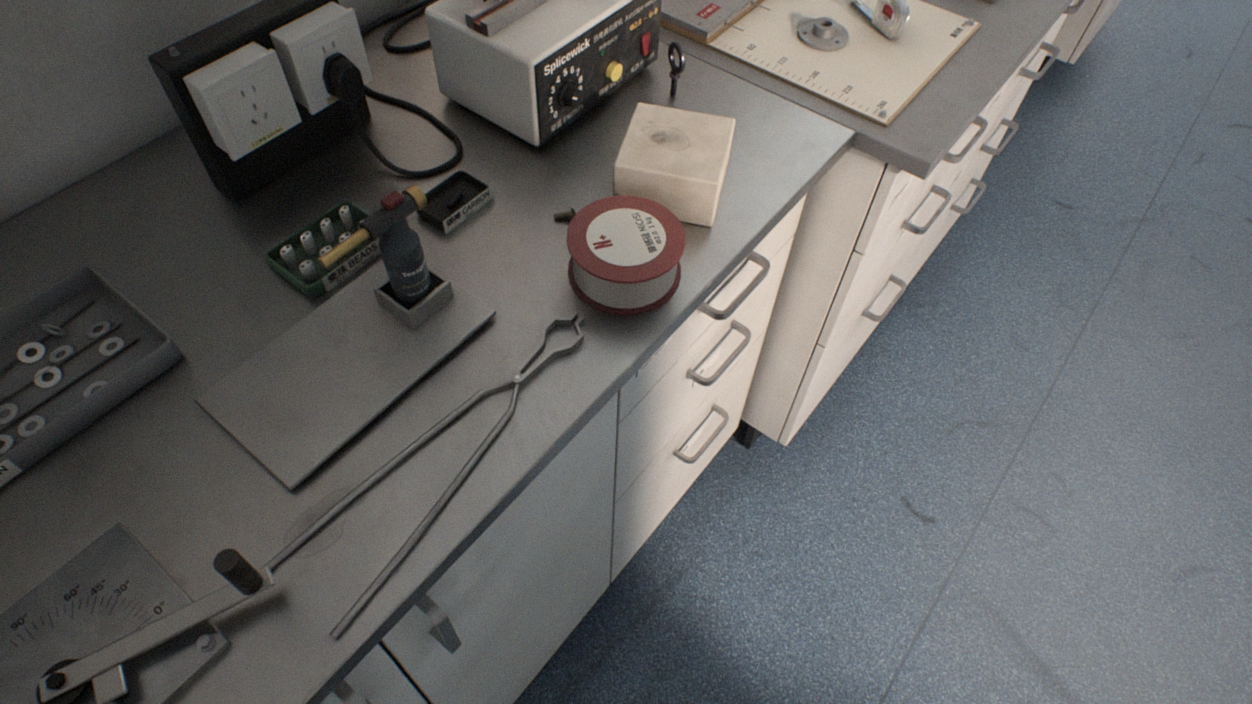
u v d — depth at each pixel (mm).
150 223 838
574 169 903
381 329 741
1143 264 1990
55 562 611
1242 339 1847
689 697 1346
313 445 664
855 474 1612
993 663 1389
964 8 1132
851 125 962
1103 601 1460
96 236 825
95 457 667
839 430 1675
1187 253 2017
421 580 608
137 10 834
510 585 909
